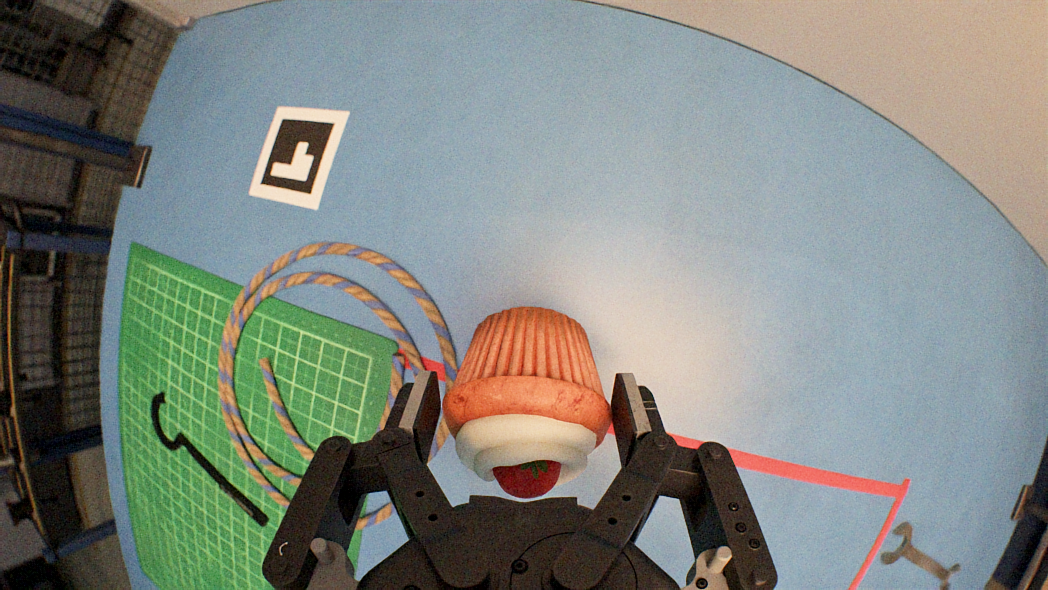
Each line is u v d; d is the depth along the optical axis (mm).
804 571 284
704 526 107
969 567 216
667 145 305
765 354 295
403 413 146
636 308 313
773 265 292
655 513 313
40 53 855
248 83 375
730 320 300
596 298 318
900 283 265
